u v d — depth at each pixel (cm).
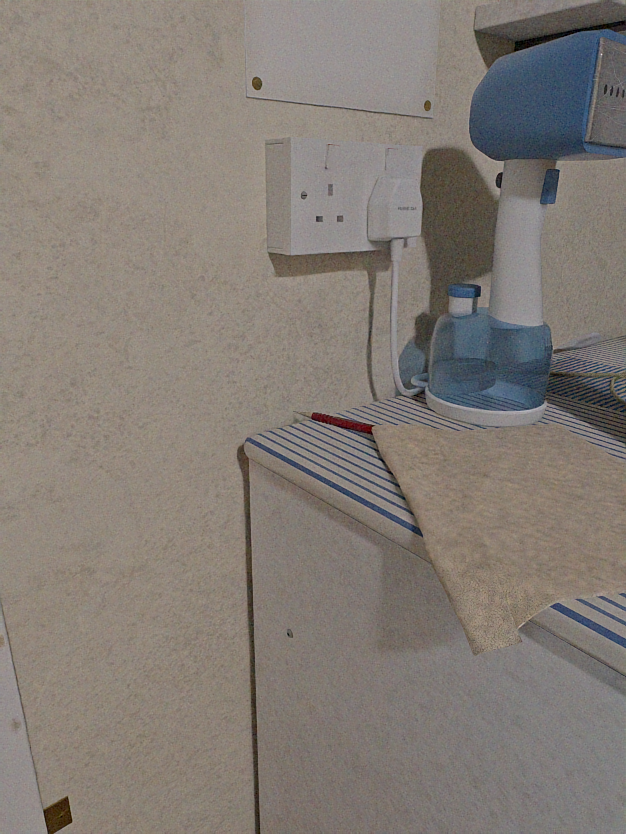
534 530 37.8
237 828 70.9
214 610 59.3
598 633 29.8
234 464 55.9
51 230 40.9
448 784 42.2
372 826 51.1
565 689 32.9
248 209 49.6
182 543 54.7
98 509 48.7
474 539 36.2
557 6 52.6
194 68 43.8
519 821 37.6
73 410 45.2
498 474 45.3
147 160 43.5
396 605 42.5
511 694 35.9
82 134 40.4
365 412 58.4
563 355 79.5
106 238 43.2
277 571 54.4
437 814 43.9
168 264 46.6
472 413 54.8
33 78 37.8
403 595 41.6
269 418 57.0
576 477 44.9
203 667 60.5
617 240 87.7
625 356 79.3
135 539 51.6
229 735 65.6
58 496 46.3
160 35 41.7
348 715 50.3
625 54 42.9
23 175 38.9
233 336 52.0
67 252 41.9
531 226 50.9
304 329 56.6
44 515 46.0
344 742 51.7
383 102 54.7
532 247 51.5
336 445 50.7
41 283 41.4
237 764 67.8
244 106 46.9
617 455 49.2
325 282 56.6
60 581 48.4
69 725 52.6
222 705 63.7
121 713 55.8
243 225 49.7
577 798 33.8
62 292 42.4
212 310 50.1
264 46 46.3
